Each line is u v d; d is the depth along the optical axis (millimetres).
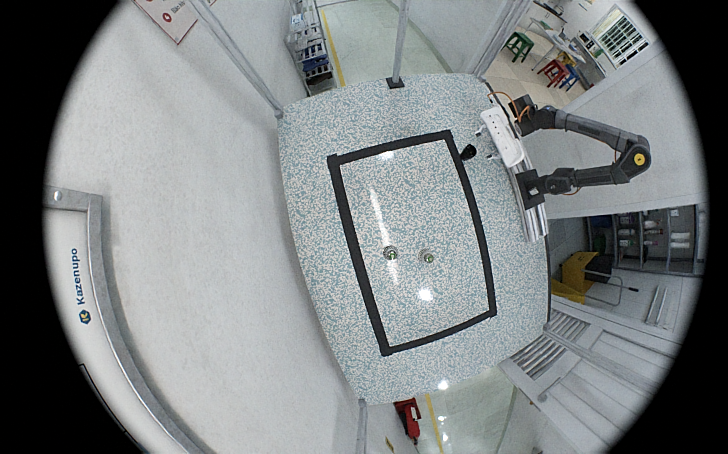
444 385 463
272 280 418
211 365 134
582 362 279
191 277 177
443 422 1144
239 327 239
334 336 489
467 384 1214
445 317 494
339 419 350
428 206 525
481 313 493
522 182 485
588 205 549
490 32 712
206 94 238
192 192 216
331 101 559
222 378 137
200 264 205
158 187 139
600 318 383
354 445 298
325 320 494
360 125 549
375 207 525
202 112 235
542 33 1671
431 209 524
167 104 135
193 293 170
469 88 568
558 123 256
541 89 1541
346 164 537
